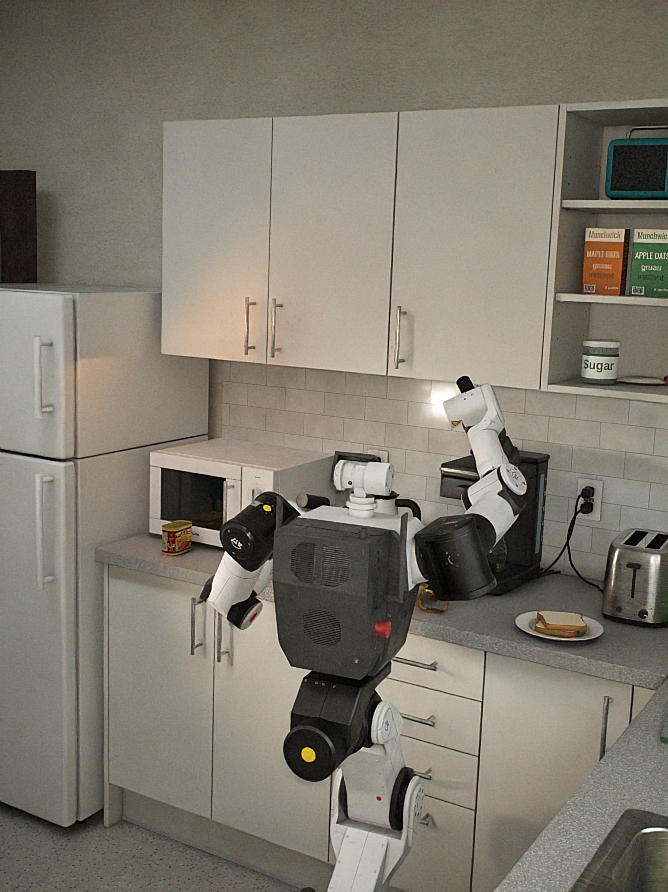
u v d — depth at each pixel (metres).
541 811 2.590
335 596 2.037
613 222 2.873
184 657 3.118
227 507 3.169
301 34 3.323
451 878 2.745
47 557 3.167
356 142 2.903
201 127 3.160
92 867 3.153
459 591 2.099
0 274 3.850
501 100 3.020
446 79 3.097
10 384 3.155
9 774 3.381
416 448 3.293
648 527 2.953
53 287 3.430
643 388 2.696
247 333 3.119
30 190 3.748
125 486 3.328
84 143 3.833
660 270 2.653
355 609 2.030
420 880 2.795
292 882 3.098
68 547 3.145
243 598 2.381
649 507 2.945
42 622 3.214
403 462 3.323
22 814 3.434
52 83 3.875
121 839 3.309
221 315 3.210
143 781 3.268
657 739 2.026
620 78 2.845
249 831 3.075
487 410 2.494
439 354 2.856
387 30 3.172
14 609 3.271
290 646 2.129
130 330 3.263
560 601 2.844
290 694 2.936
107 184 3.802
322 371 3.433
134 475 3.358
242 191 3.114
